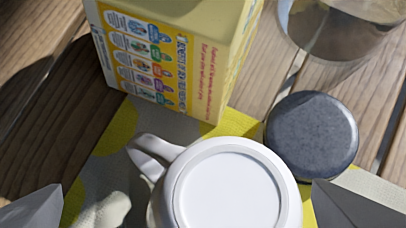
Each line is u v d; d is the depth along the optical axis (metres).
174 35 0.250
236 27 0.238
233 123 0.339
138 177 0.323
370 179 0.328
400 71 0.359
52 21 0.363
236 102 0.345
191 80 0.288
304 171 0.305
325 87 0.352
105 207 0.315
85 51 0.355
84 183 0.320
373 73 0.358
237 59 0.296
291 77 1.160
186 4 0.240
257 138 0.335
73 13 0.366
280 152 0.308
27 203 0.112
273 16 0.371
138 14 0.246
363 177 0.328
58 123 0.335
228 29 0.239
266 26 0.368
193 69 0.275
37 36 0.358
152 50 0.273
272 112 0.318
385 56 0.363
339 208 0.107
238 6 0.235
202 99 0.305
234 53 0.267
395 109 1.140
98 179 0.321
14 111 0.341
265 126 0.317
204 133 0.335
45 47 0.355
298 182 0.316
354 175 0.329
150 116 0.338
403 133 0.342
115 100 0.342
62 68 0.349
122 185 0.320
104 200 0.316
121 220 0.312
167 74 0.292
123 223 0.312
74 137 0.332
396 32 0.371
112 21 0.261
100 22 0.266
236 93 0.348
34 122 0.334
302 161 0.307
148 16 0.245
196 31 0.242
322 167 0.306
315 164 0.306
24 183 0.319
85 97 0.342
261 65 0.356
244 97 0.347
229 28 0.239
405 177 0.330
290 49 0.362
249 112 0.343
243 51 0.317
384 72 0.358
